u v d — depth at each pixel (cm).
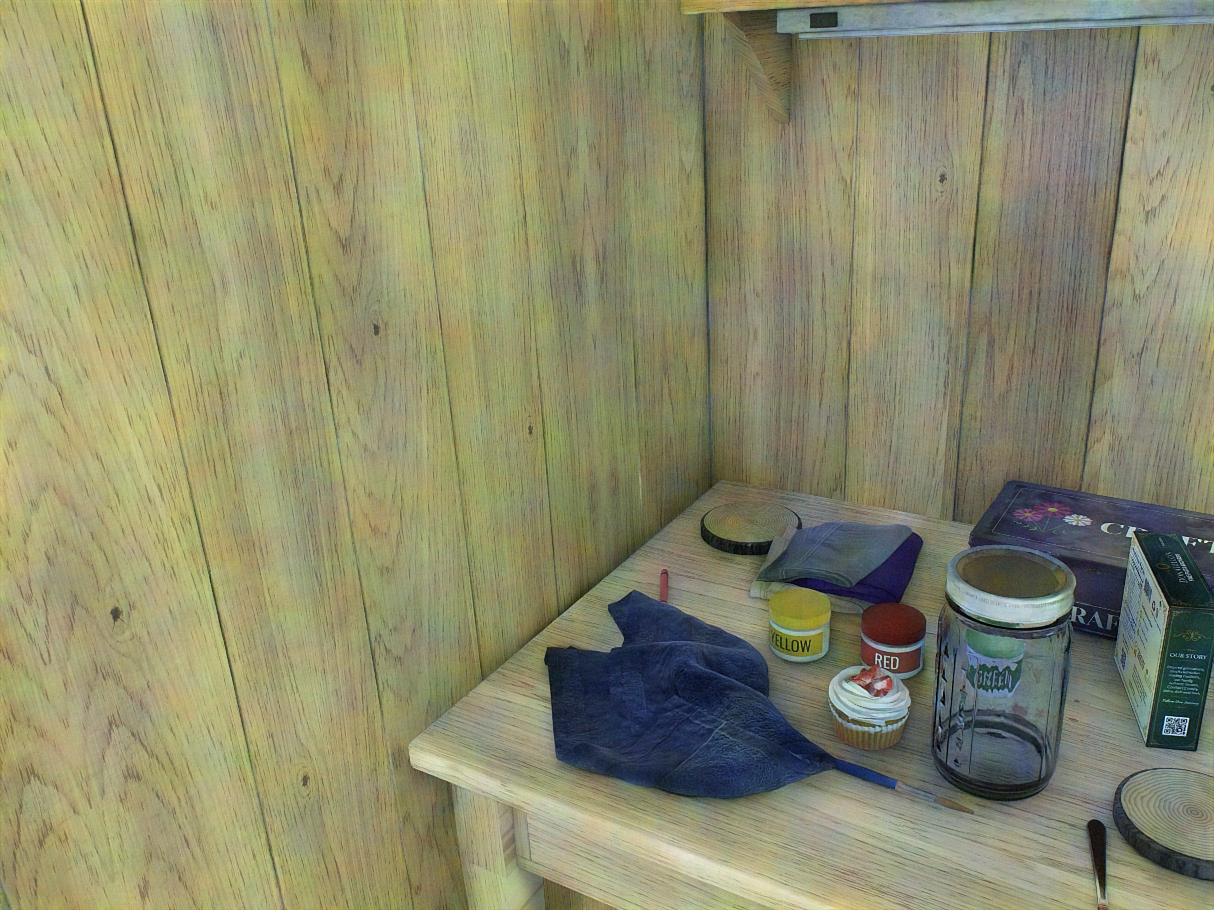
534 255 101.5
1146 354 110.5
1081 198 108.5
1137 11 88.3
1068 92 105.7
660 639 102.8
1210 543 99.9
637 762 85.2
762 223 127.3
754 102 122.6
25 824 65.5
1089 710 90.8
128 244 65.3
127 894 72.9
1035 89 107.1
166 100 66.0
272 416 77.2
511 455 103.4
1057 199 109.7
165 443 69.8
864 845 77.7
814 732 90.0
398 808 97.1
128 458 67.6
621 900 89.9
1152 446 113.4
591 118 106.2
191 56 67.0
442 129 87.8
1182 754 85.0
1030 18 92.5
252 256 73.4
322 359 80.5
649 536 131.3
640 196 116.7
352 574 86.9
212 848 78.7
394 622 92.4
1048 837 77.5
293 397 78.6
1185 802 77.8
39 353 61.6
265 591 79.2
